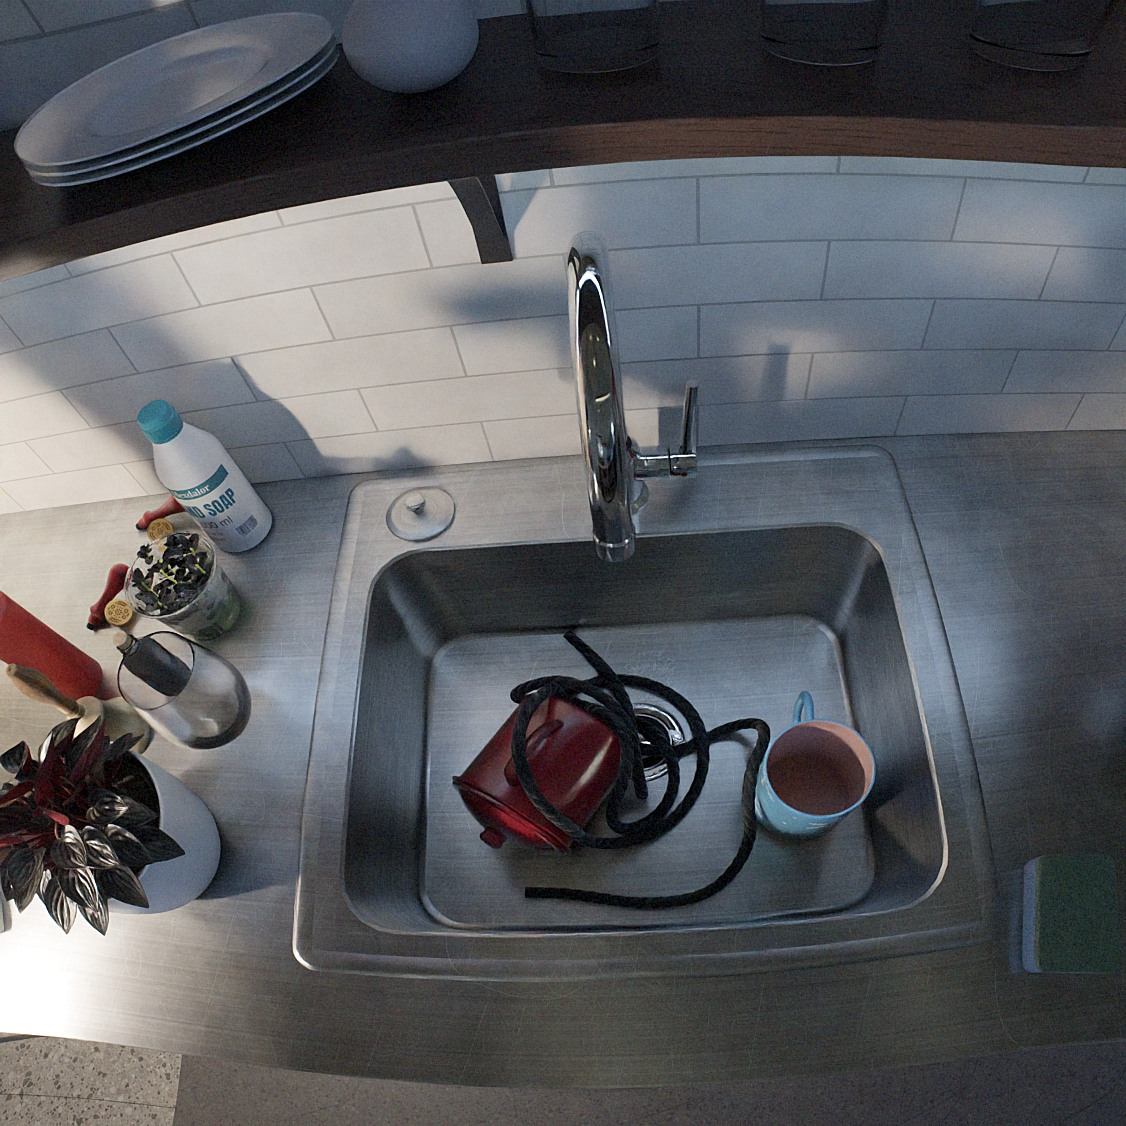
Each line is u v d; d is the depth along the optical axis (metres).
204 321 0.616
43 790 0.428
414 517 0.760
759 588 0.809
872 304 0.613
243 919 0.564
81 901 0.427
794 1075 0.461
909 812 0.617
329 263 0.573
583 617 0.855
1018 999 0.465
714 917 0.685
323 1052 0.499
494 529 0.752
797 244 0.562
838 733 0.675
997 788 0.560
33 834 0.453
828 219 0.539
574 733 0.685
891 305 0.613
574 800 0.669
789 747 0.725
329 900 0.568
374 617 0.729
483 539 0.747
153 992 0.530
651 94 0.302
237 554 0.773
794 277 0.592
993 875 0.519
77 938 0.558
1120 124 0.269
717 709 0.804
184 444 0.651
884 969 0.496
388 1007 0.518
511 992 0.519
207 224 0.320
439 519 0.757
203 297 0.592
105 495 0.834
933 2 0.367
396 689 0.759
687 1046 0.483
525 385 0.705
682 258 0.578
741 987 0.504
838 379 0.696
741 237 0.559
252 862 0.592
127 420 0.722
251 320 0.620
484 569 0.776
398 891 0.678
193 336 0.630
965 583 0.666
